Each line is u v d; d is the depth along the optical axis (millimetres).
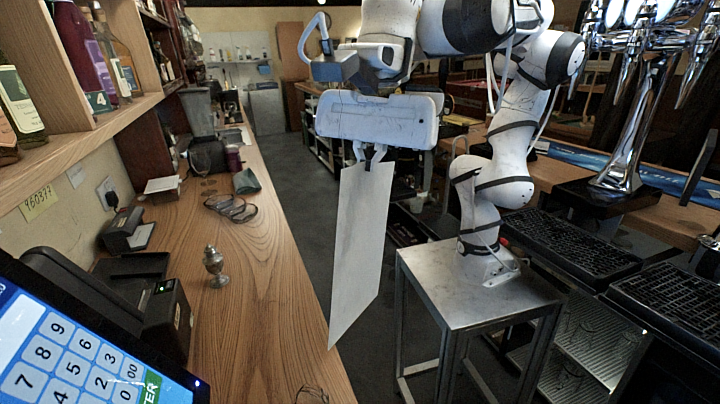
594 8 709
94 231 983
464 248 950
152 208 1250
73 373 277
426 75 7257
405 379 1473
